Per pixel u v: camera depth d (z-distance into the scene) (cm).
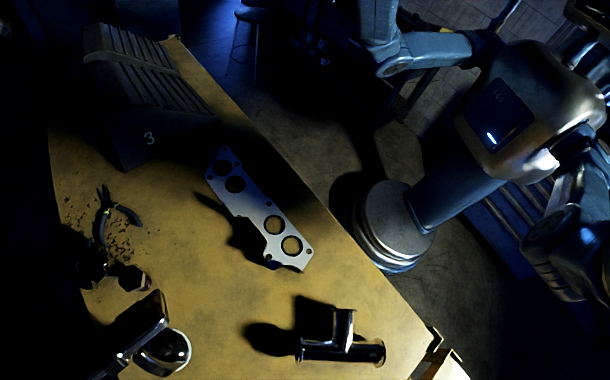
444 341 122.7
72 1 132.3
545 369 117.2
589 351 128.0
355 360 31.3
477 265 156.2
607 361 121.7
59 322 89.1
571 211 21.9
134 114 36.4
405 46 50.6
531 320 137.8
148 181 44.4
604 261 12.9
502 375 113.2
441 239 162.4
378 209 131.4
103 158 44.8
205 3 305.2
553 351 125.3
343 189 168.5
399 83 144.0
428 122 204.0
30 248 102.4
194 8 290.2
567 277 19.2
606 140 82.3
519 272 133.7
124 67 41.7
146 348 29.7
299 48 222.3
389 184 142.5
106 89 35.9
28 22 111.5
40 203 117.1
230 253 40.8
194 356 30.9
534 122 48.3
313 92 221.1
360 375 33.4
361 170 181.1
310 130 192.7
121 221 39.1
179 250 39.1
